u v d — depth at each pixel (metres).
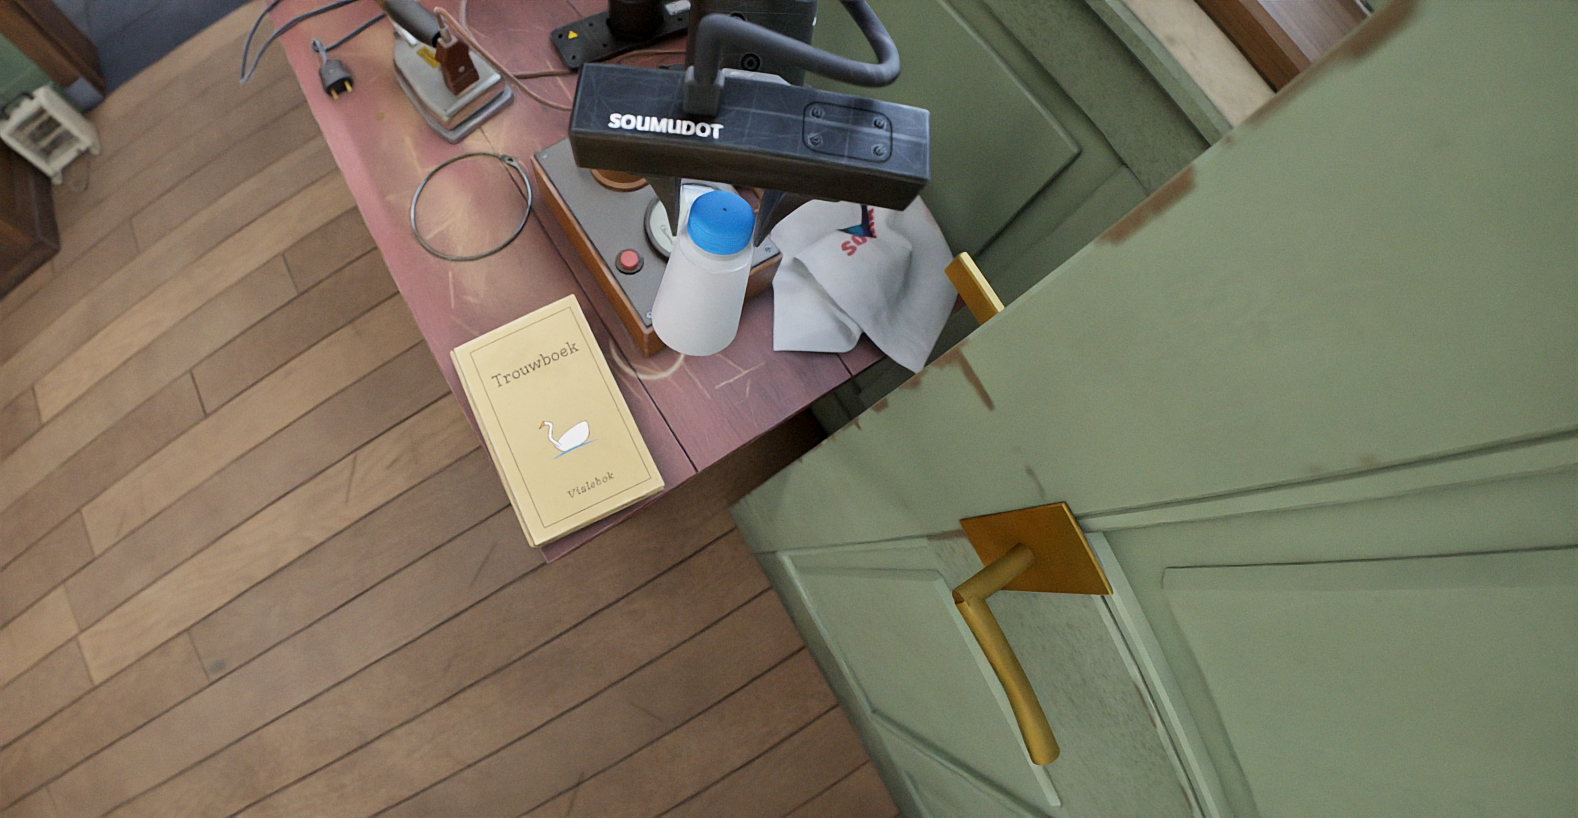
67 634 1.291
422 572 1.325
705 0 0.242
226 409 1.404
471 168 0.667
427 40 0.578
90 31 1.703
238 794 1.222
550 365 0.584
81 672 1.272
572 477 0.563
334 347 1.430
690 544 1.333
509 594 1.315
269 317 1.449
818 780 1.230
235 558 1.332
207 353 1.433
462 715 1.264
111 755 1.232
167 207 1.525
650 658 1.287
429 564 1.329
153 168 1.556
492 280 0.639
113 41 1.679
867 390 1.093
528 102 0.684
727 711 1.263
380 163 0.671
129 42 1.673
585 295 0.637
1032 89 0.475
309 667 1.283
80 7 1.733
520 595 1.315
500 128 0.678
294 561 1.339
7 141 1.350
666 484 0.596
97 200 1.541
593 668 1.284
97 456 1.384
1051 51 0.422
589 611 1.307
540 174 0.587
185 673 1.277
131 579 1.321
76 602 1.308
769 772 1.235
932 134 0.613
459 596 1.315
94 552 1.334
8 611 1.300
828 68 0.168
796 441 1.374
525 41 0.704
